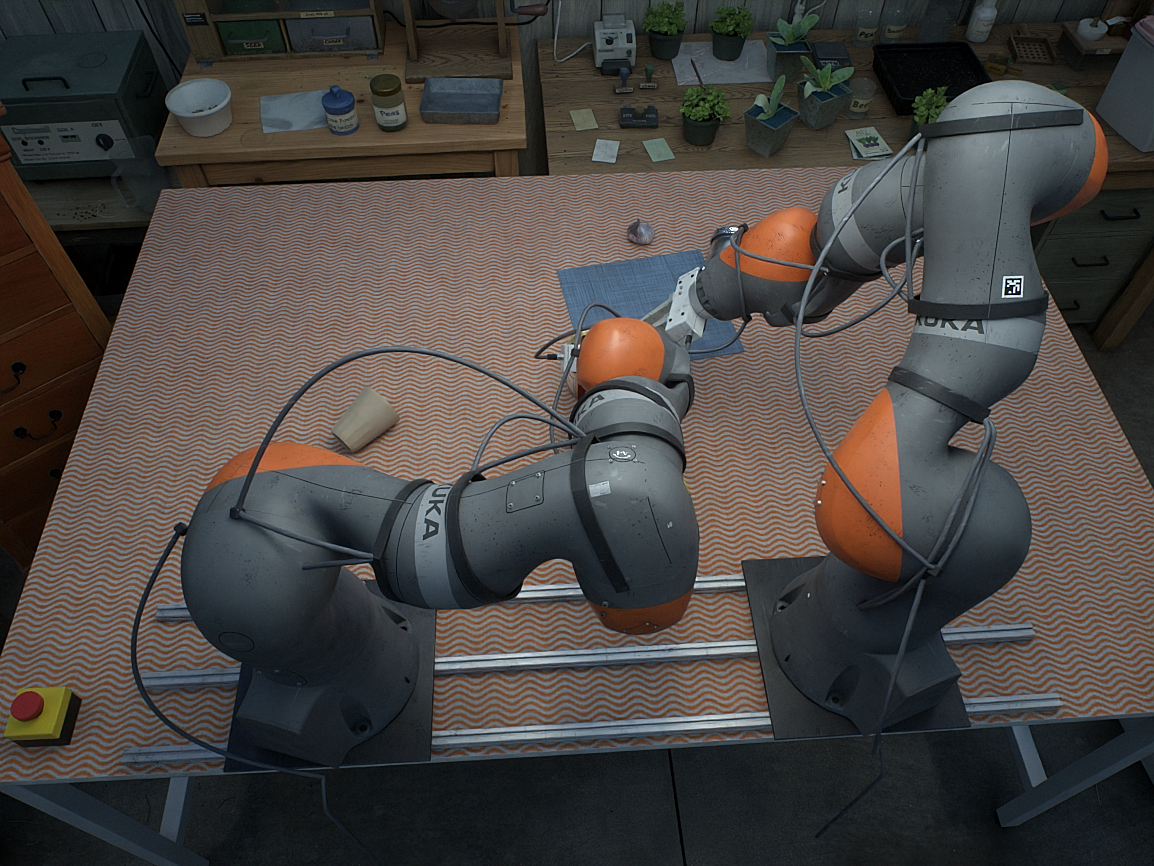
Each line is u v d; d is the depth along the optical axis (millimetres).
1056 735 2121
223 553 890
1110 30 2411
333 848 1959
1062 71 2445
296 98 2209
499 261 1820
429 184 1967
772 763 2078
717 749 2097
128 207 2308
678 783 2049
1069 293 2741
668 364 1198
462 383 1625
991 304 909
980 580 958
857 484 966
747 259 1256
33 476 2028
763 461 1526
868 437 972
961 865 1948
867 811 2015
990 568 945
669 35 2380
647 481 825
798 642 1233
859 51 2494
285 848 1958
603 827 1991
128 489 1481
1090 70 2450
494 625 1341
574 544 842
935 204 930
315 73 2279
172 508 1460
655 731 1228
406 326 1709
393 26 2419
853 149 2214
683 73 2412
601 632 1336
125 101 2199
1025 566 1409
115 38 2302
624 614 875
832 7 2532
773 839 1978
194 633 1329
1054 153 886
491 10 2456
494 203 1929
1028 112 874
